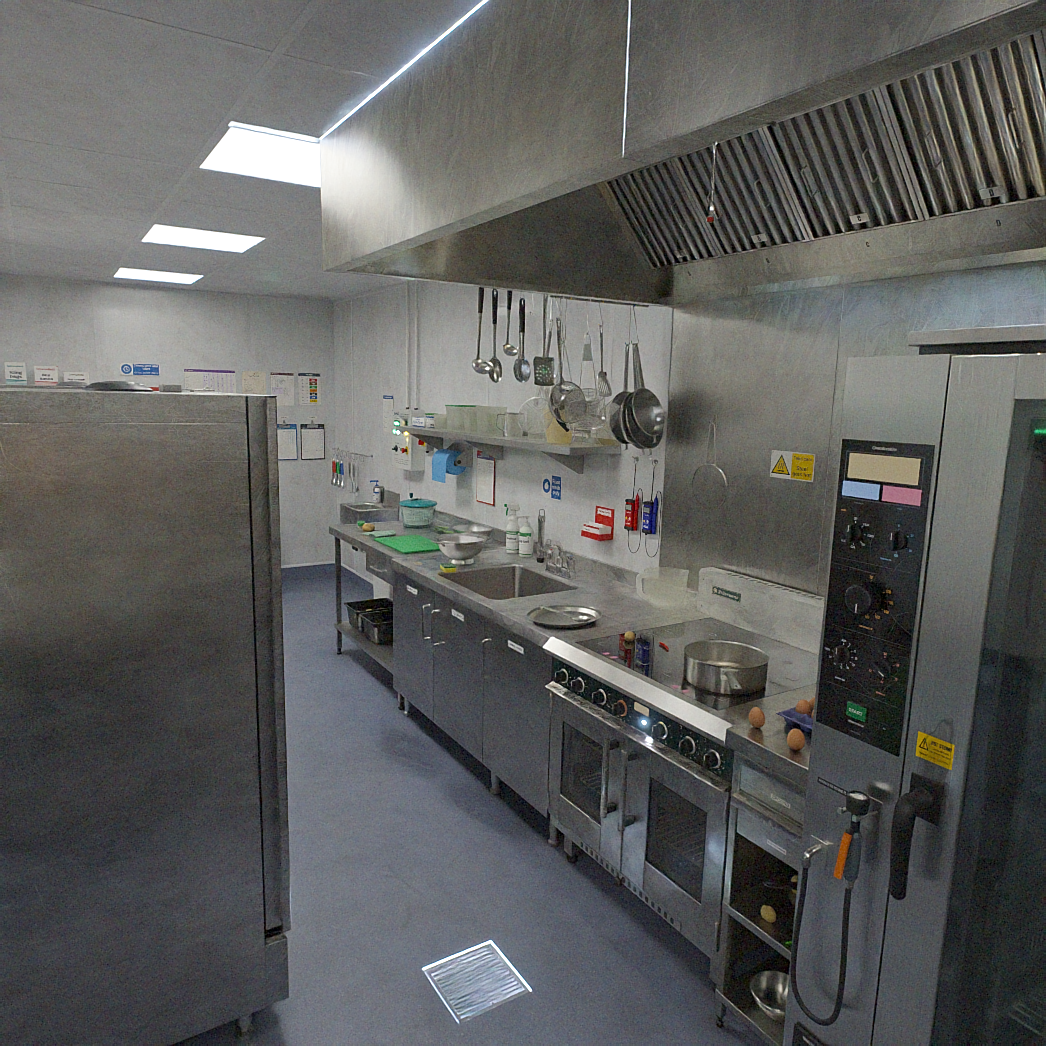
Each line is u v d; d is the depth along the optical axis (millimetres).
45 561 1688
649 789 2471
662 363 3484
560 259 3057
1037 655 1412
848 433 1578
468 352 5016
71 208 3594
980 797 1466
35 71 2015
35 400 1632
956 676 1418
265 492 1964
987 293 2285
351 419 6955
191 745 1917
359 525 5112
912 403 1459
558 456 3941
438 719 3846
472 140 1675
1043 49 1754
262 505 1965
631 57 1232
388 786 3562
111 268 5441
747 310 3050
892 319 2542
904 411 1473
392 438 5892
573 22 1351
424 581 3851
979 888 1691
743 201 2680
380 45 1814
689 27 1123
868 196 2361
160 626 1835
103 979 1891
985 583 1363
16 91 2157
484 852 3069
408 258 2724
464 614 3526
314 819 3274
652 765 2447
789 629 2869
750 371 3058
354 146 2256
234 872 2027
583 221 3087
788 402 2914
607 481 3880
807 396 2841
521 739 3167
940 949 1481
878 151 2209
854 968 1654
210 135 2496
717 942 2252
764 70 1017
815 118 2257
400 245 2079
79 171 2960
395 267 2704
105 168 2910
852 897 1646
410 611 4052
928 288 2434
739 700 2314
